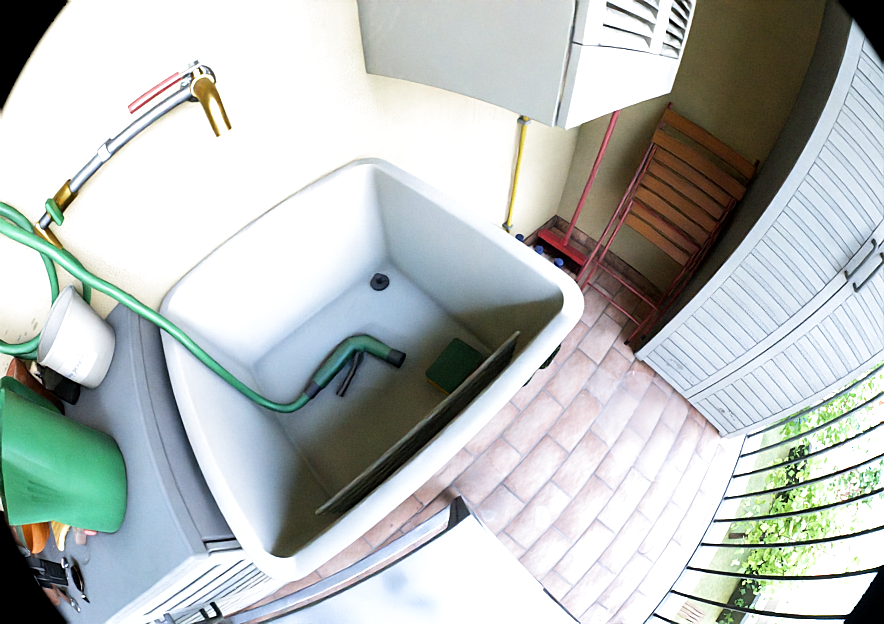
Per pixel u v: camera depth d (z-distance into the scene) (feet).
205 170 1.065
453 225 1.467
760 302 1.933
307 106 1.269
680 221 2.922
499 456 3.330
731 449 3.063
